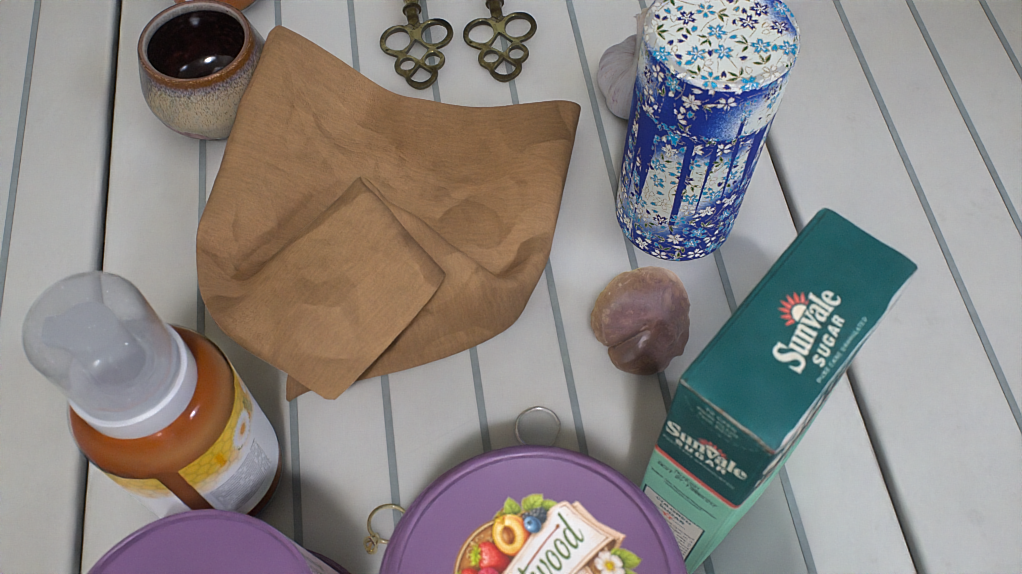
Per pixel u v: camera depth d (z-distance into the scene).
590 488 0.351
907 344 0.503
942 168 0.559
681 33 0.416
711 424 0.307
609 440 0.477
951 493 0.463
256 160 0.505
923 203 0.546
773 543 0.451
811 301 0.315
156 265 0.527
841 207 0.546
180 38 0.571
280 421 0.482
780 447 0.294
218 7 0.549
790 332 0.310
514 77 0.589
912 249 0.532
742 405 0.298
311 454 0.473
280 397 0.488
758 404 0.298
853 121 0.576
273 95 0.525
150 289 0.520
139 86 0.591
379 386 0.491
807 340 0.308
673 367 0.496
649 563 0.337
